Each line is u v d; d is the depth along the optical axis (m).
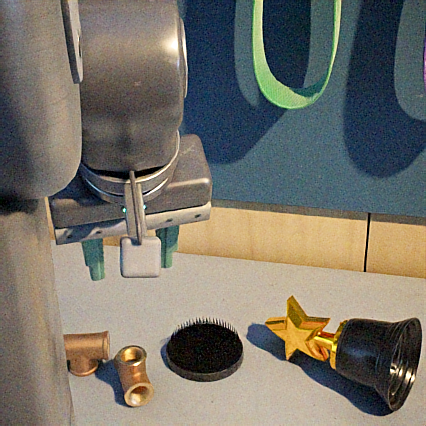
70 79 0.137
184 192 0.593
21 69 0.113
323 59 0.922
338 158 0.977
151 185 0.561
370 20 0.890
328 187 0.998
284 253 1.076
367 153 0.966
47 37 0.114
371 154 0.966
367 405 0.855
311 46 0.917
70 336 0.891
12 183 0.134
